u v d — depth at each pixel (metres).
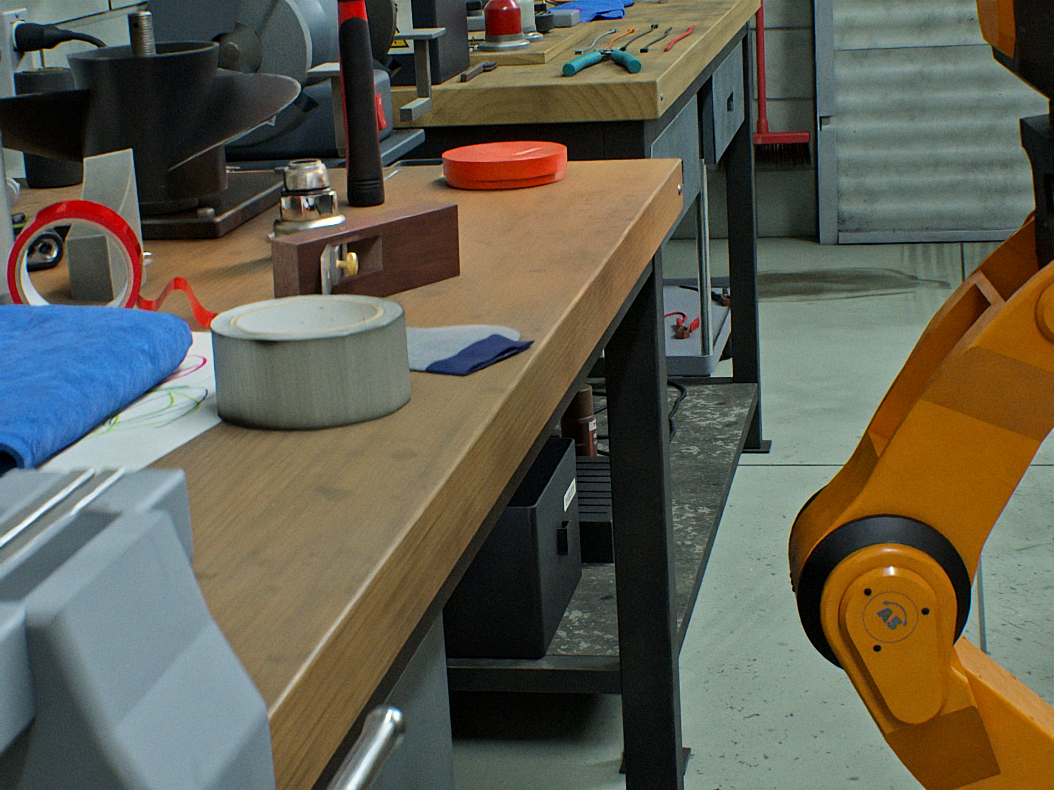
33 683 0.474
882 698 1.707
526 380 1.162
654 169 1.811
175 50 1.692
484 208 1.670
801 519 1.814
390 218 1.363
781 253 5.894
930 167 5.890
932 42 5.807
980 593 3.250
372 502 0.941
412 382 1.146
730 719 2.850
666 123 2.703
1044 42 1.573
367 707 0.918
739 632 3.154
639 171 1.805
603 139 2.499
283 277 1.311
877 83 5.852
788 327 5.030
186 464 1.017
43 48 2.049
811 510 1.803
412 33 2.338
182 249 1.574
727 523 3.648
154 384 1.160
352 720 0.816
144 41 1.629
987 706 1.757
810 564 1.719
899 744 1.735
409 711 1.006
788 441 4.108
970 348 1.648
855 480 1.751
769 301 5.314
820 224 5.971
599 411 3.875
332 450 1.026
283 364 1.054
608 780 2.689
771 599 3.280
